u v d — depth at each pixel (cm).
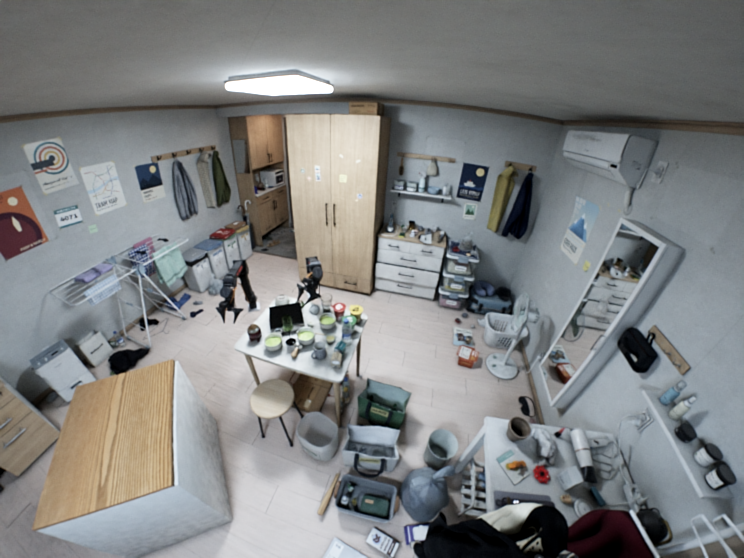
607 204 152.1
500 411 197.6
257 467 153.4
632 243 113.3
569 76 77.1
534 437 110.4
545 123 229.3
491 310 300.0
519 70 84.5
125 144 209.6
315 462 160.8
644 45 39.0
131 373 123.8
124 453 87.7
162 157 253.1
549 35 48.6
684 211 90.6
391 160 293.6
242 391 204.0
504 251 311.9
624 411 107.1
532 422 184.9
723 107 54.3
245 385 209.4
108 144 193.5
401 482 151.8
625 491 82.4
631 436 97.8
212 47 71.4
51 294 158.3
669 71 46.4
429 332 279.9
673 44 34.3
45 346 163.9
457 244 302.3
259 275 360.5
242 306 300.2
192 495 91.9
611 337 121.8
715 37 26.6
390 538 120.3
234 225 370.9
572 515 79.1
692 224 85.9
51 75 64.6
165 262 236.3
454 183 288.0
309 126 240.3
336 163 253.5
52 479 70.4
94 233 198.6
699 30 26.9
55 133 148.5
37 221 149.8
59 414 154.0
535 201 271.5
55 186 158.1
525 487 91.2
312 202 282.8
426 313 307.6
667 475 72.7
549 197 248.1
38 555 80.4
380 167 259.5
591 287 145.3
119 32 46.6
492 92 143.9
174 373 130.7
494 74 98.1
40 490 107.5
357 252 300.7
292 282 350.0
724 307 67.6
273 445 168.2
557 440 108.3
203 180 320.7
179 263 257.1
